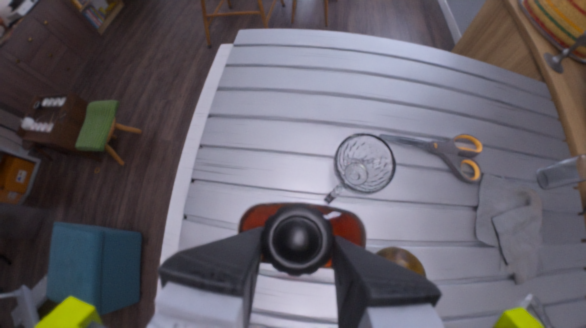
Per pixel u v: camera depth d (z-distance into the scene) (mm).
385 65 369
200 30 1571
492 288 243
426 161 311
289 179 313
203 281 51
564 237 251
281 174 316
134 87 1430
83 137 964
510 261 243
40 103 955
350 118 338
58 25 1189
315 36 398
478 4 1079
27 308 750
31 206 1032
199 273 53
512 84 354
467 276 254
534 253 247
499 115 331
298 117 342
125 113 1357
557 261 240
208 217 301
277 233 87
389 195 299
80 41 1454
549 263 241
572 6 340
